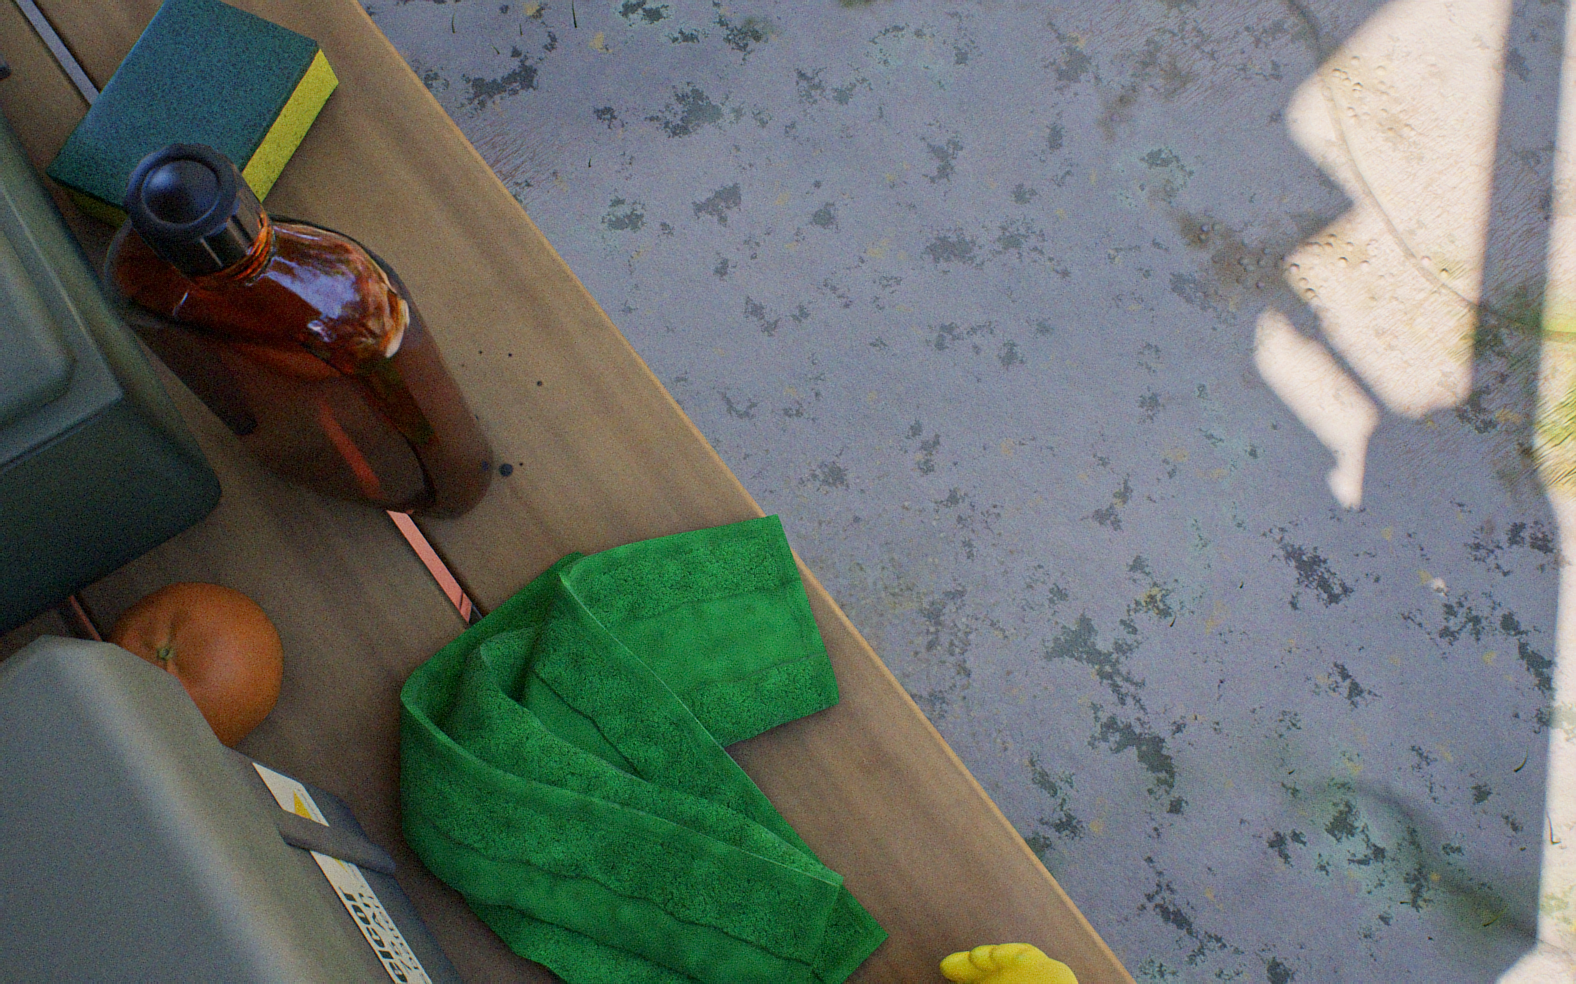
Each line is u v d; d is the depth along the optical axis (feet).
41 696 1.174
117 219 2.100
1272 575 4.706
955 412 4.872
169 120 2.081
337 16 2.253
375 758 1.930
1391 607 4.674
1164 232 5.057
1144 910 4.411
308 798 1.673
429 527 2.019
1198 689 4.601
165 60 2.112
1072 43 5.273
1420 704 4.586
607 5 5.328
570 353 2.093
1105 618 4.667
